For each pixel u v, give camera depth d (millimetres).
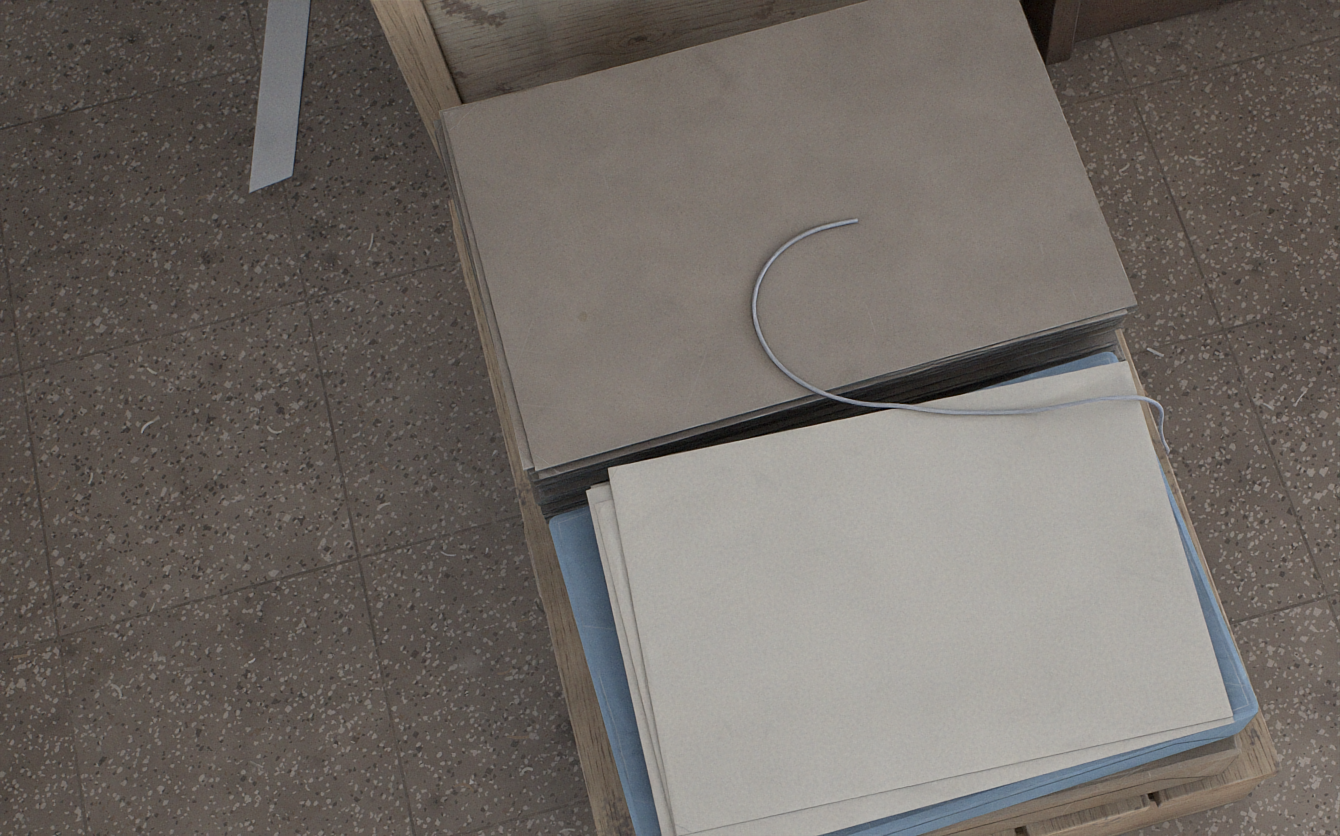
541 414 1051
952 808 982
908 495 1016
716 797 963
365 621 1280
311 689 1265
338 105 1419
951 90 1114
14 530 1310
